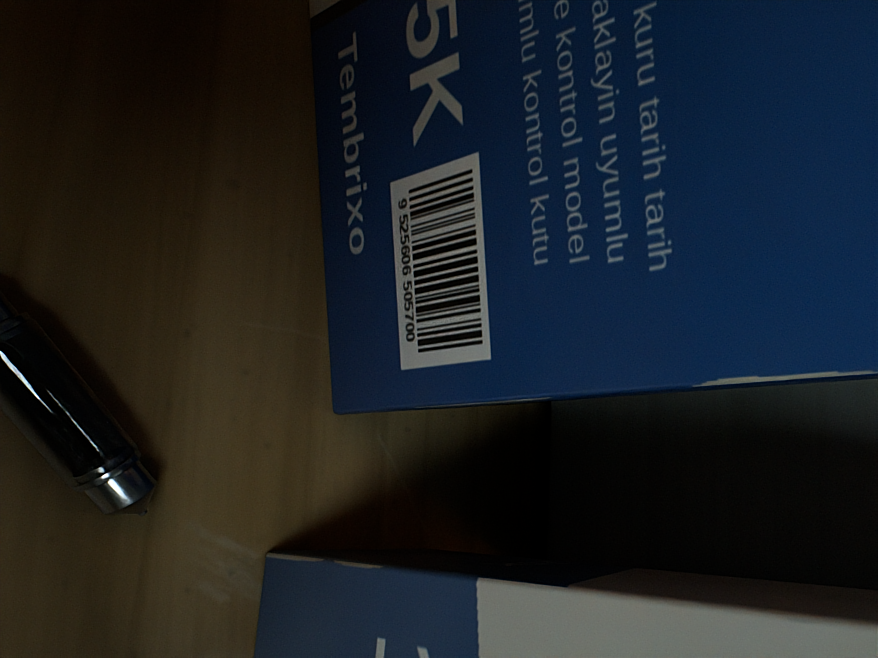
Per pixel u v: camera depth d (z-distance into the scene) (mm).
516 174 103
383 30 119
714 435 139
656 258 91
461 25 109
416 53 115
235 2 122
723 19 84
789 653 68
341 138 126
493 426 157
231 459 118
